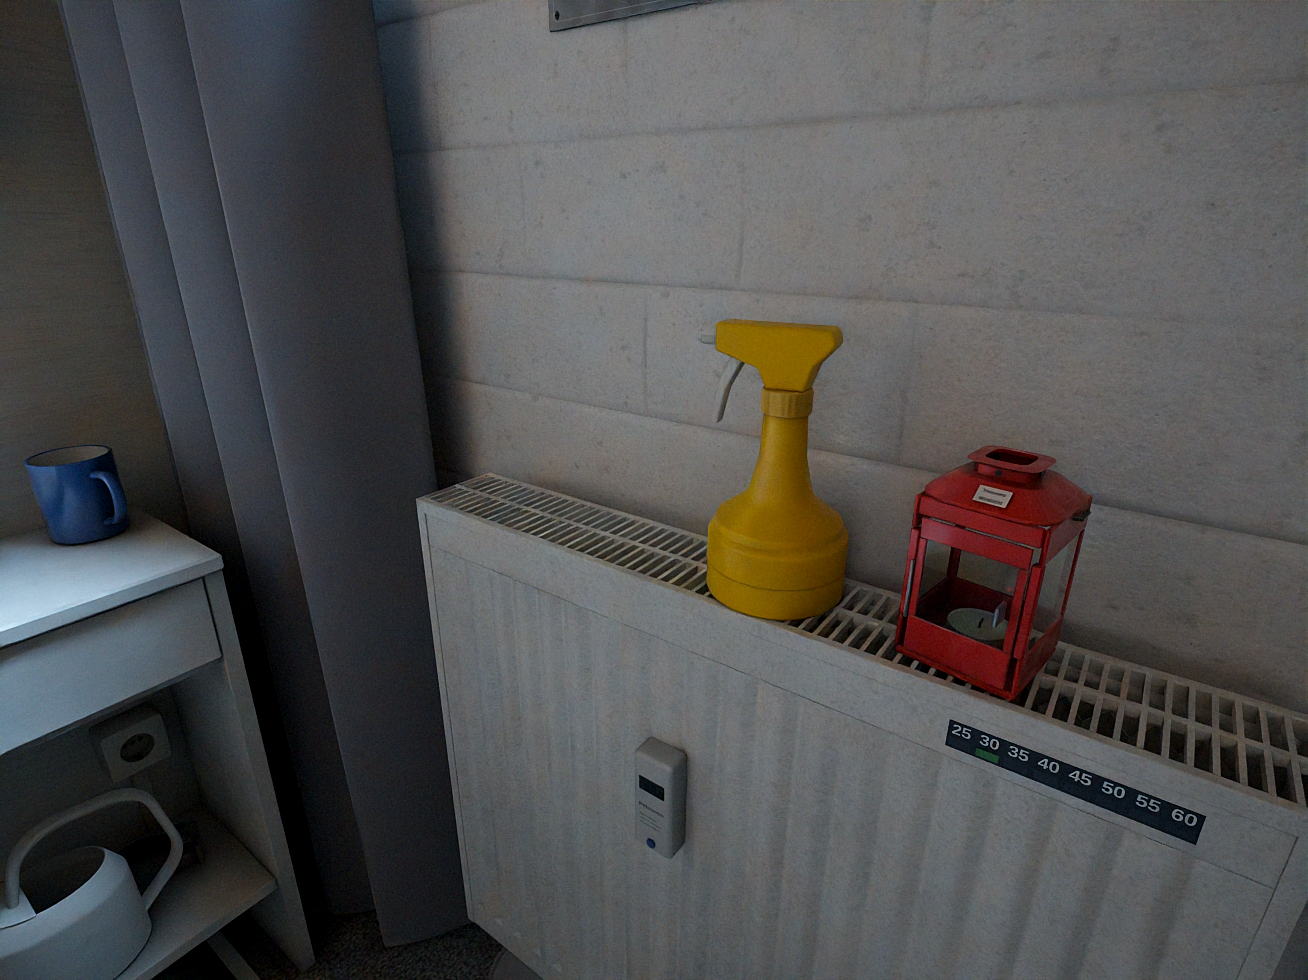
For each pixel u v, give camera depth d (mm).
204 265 741
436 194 777
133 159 747
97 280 841
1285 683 445
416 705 909
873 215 512
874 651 543
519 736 742
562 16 612
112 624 716
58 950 764
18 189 768
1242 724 400
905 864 489
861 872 517
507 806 802
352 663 857
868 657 460
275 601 884
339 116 681
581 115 636
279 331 716
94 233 829
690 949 664
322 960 1023
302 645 908
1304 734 405
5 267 773
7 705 660
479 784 814
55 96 776
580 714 661
